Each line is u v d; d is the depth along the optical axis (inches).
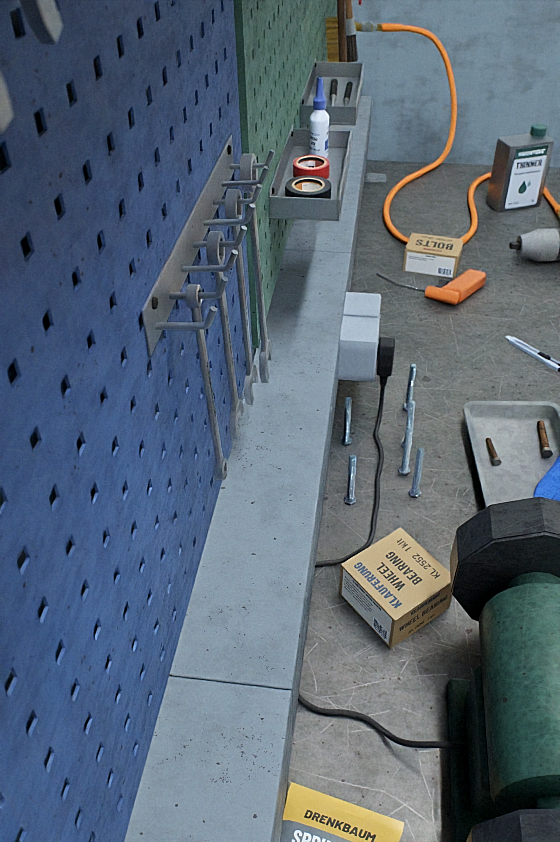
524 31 92.12
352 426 47.45
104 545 17.27
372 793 30.52
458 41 93.85
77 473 15.16
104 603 17.43
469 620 36.60
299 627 28.35
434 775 31.02
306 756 31.70
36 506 13.36
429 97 98.75
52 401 13.69
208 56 23.19
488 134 100.87
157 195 19.07
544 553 29.37
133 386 18.33
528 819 21.55
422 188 73.84
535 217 68.78
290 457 35.31
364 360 43.92
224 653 27.55
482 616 29.45
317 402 38.33
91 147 14.58
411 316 56.79
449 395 49.63
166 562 22.86
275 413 37.73
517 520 29.65
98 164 15.00
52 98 12.74
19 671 13.19
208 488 28.30
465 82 96.92
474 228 66.29
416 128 101.63
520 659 26.36
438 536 40.60
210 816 23.28
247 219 23.60
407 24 93.35
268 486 33.91
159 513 21.62
